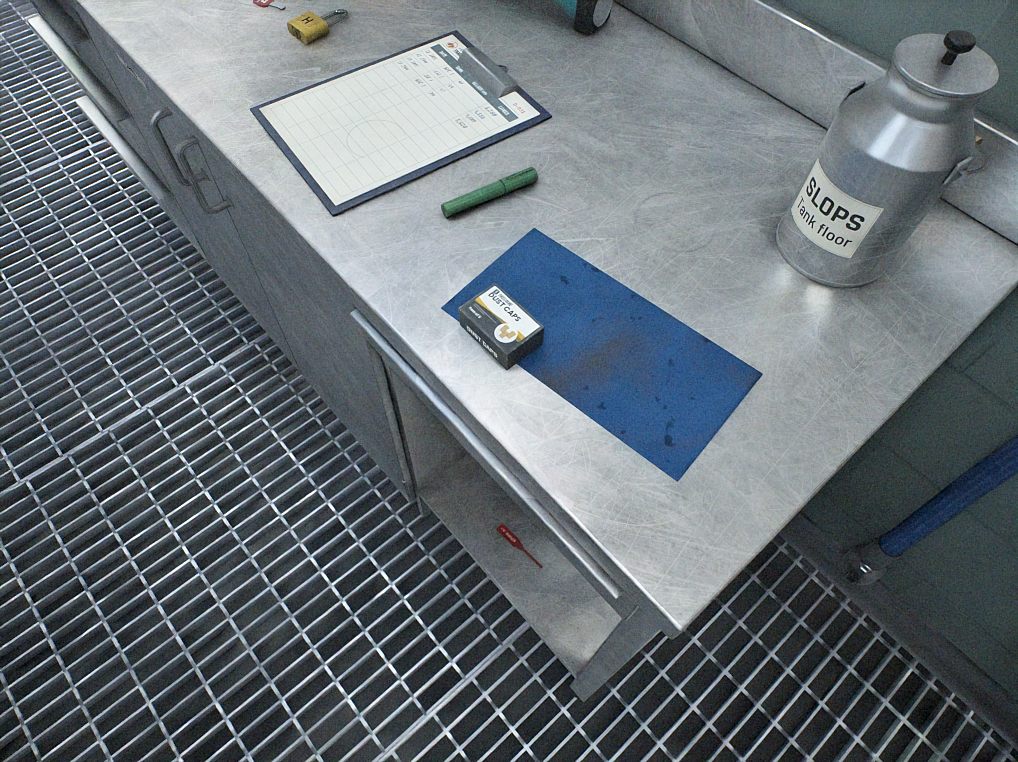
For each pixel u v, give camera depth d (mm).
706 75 931
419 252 754
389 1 1010
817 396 666
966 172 606
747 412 655
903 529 1077
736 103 900
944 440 1040
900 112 590
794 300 728
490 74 893
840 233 682
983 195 773
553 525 642
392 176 808
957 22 718
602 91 908
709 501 607
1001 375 907
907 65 573
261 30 966
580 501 605
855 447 638
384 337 752
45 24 1536
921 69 570
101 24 967
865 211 650
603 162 836
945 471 1073
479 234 770
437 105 878
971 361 929
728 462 627
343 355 1092
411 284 730
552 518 646
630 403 656
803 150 854
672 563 577
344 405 1371
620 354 686
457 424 697
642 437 638
